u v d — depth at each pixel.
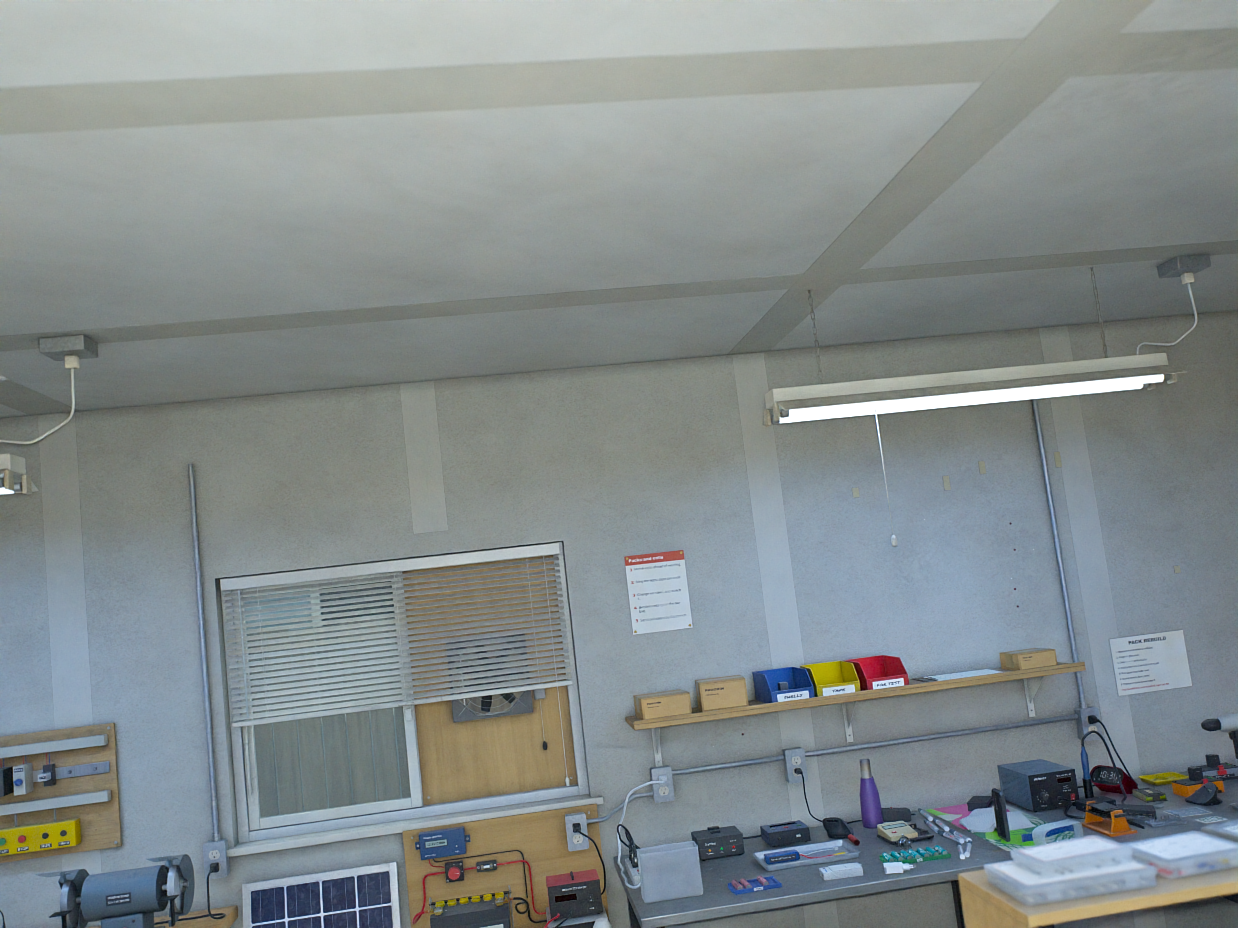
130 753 3.409
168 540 3.504
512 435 3.683
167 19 1.337
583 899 3.313
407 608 3.585
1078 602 3.855
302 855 3.433
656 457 3.735
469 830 3.470
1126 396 3.978
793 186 2.185
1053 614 3.838
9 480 2.577
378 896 3.403
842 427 3.830
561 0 1.397
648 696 3.487
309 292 2.522
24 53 1.377
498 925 3.187
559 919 3.313
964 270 3.010
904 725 3.722
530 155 1.880
